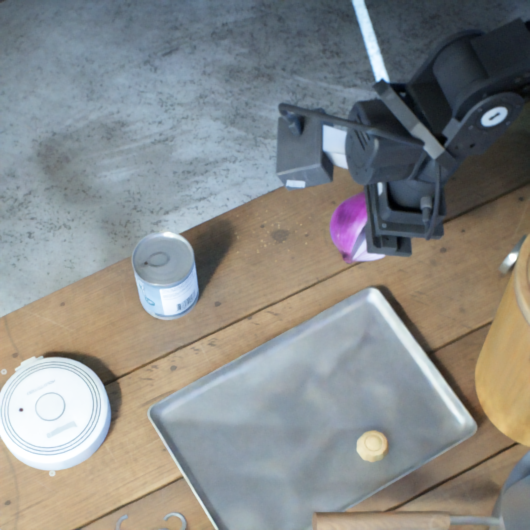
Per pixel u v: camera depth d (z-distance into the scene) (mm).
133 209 2201
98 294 1276
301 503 1161
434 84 953
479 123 907
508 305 1028
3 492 1190
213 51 2345
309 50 2331
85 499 1182
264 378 1218
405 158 952
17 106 2321
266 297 1261
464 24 2338
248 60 2330
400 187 1032
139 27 2385
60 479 1192
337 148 1004
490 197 1296
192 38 2363
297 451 1184
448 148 929
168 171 2231
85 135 2279
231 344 1241
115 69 2342
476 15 2346
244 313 1255
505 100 886
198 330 1250
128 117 2290
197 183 2215
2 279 2158
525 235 1227
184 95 2303
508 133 1330
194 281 1223
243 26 2368
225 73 2320
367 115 935
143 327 1256
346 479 1168
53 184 2236
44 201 2222
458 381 1207
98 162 2250
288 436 1191
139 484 1184
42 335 1260
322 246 1283
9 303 2136
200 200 2199
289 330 1226
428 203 1031
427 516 1048
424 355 1205
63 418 1182
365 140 944
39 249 2179
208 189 2208
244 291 1266
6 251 2182
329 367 1219
